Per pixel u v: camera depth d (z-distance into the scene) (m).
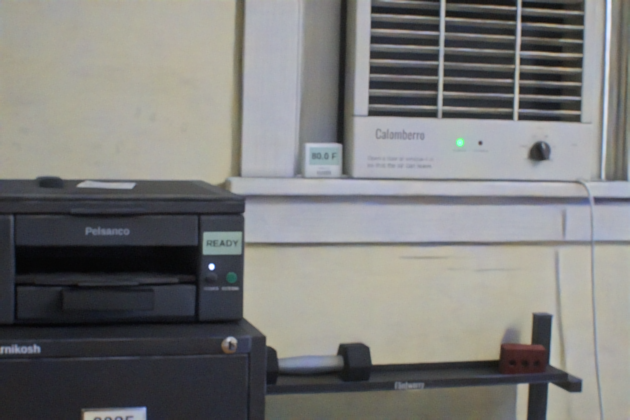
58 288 1.565
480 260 2.252
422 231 2.196
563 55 2.204
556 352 2.316
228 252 1.623
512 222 2.242
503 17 2.278
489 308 2.267
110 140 2.049
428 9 2.237
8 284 1.550
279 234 2.126
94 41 2.024
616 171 2.329
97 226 1.573
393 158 2.133
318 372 2.029
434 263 2.228
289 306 2.164
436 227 2.203
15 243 1.549
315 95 2.189
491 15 2.271
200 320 1.625
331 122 2.202
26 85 2.002
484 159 2.179
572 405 2.338
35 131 2.014
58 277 1.575
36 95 2.008
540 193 2.216
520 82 2.188
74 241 1.567
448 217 2.207
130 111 2.053
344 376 2.031
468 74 2.271
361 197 2.159
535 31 2.298
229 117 2.099
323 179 2.109
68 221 1.563
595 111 2.341
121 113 2.049
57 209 1.559
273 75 2.091
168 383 1.536
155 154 2.072
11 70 1.993
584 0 2.204
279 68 2.093
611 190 2.254
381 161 2.128
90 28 2.020
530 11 2.183
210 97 2.087
